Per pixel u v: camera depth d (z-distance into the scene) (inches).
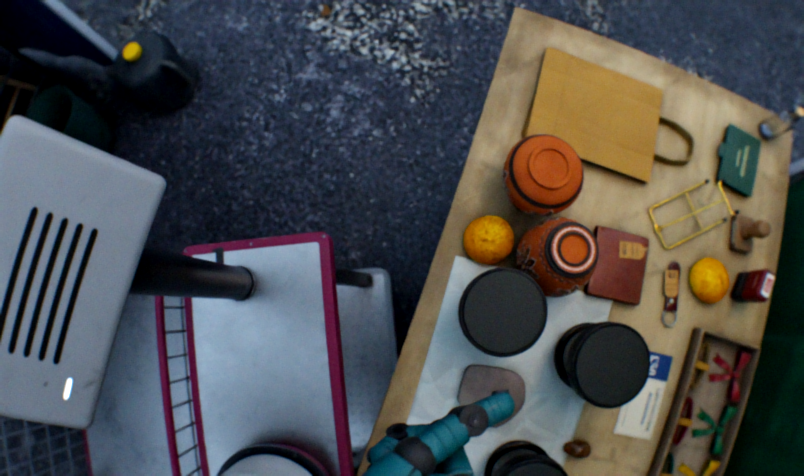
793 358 25.79
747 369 23.93
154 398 36.37
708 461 23.68
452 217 27.04
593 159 26.28
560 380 25.39
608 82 26.83
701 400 24.32
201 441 22.38
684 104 26.97
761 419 26.99
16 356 6.95
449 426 8.21
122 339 37.25
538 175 22.14
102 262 7.97
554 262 21.47
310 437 22.03
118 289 8.26
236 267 21.88
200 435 22.42
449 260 26.74
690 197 26.17
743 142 25.73
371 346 50.00
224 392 22.60
